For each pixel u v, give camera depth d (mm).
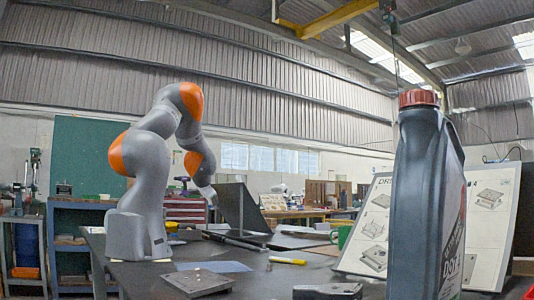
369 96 10674
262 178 7655
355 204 6316
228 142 7278
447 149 445
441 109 9364
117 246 976
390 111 11394
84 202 2662
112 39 5807
